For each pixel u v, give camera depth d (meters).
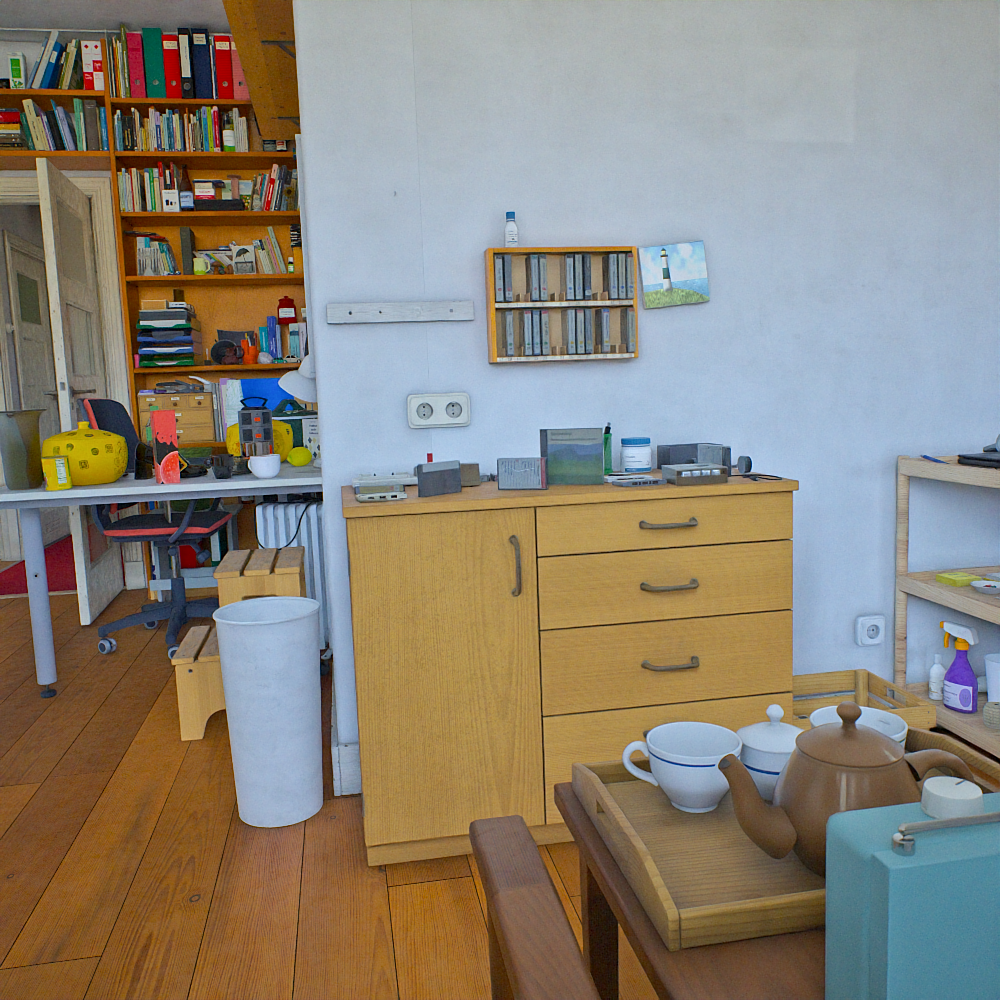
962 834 0.519
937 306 2.418
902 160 2.354
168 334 4.434
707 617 1.943
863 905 0.514
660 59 2.216
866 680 2.421
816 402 2.389
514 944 0.689
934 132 2.360
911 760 0.733
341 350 2.165
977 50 2.355
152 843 2.065
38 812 2.244
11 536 5.853
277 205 4.507
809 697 2.470
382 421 2.201
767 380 2.359
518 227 2.203
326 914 1.758
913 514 2.476
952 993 0.501
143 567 4.840
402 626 1.830
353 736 2.278
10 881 1.924
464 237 2.184
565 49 2.174
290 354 4.695
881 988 0.499
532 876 0.775
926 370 2.434
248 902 1.810
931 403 2.447
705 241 2.288
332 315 2.134
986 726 2.233
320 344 2.155
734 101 2.260
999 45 2.364
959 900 0.495
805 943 0.647
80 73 4.392
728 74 2.249
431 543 1.821
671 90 2.229
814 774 0.706
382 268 2.159
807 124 2.299
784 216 2.316
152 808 2.242
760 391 2.359
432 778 1.877
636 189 2.242
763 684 1.983
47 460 2.787
